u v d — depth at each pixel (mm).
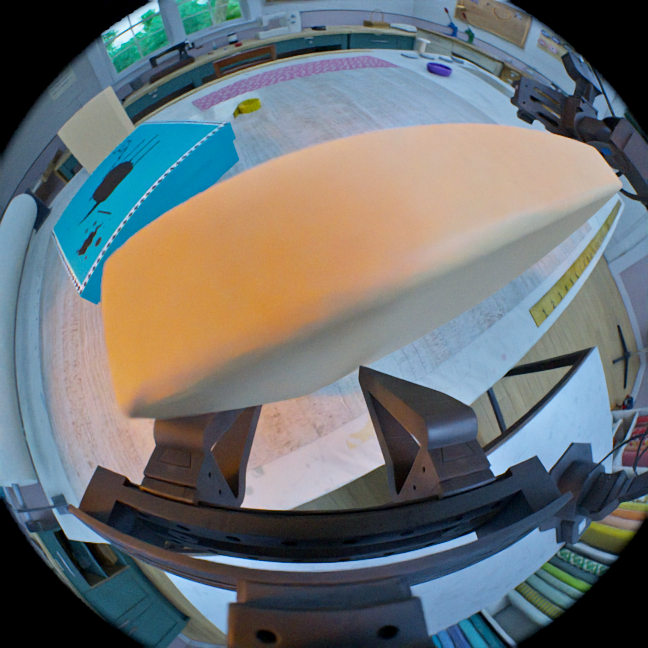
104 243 187
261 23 821
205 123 232
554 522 244
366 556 58
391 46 1297
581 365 338
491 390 873
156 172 209
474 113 344
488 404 1049
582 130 82
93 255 185
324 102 336
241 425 108
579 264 250
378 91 352
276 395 76
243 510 53
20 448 112
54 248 287
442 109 338
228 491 76
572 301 1174
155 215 225
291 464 203
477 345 226
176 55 891
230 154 272
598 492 168
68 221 209
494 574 234
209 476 64
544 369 535
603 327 1119
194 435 64
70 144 216
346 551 58
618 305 1160
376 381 115
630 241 861
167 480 52
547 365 520
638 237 736
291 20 865
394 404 94
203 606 221
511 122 353
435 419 71
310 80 372
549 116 114
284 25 924
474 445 67
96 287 191
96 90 623
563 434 306
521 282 241
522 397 1047
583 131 82
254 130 315
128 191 206
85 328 237
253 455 204
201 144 217
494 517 56
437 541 59
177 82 979
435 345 225
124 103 842
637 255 818
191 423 66
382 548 58
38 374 221
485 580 232
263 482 198
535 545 240
